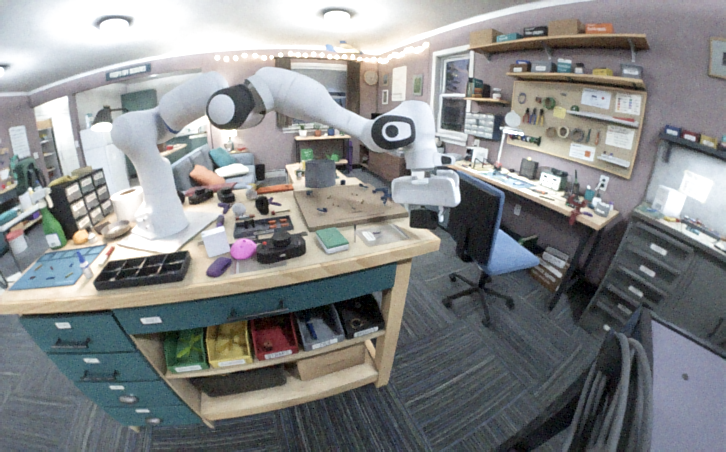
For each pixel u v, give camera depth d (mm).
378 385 1007
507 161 2227
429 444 743
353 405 932
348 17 2354
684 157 723
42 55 1154
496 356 1132
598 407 110
